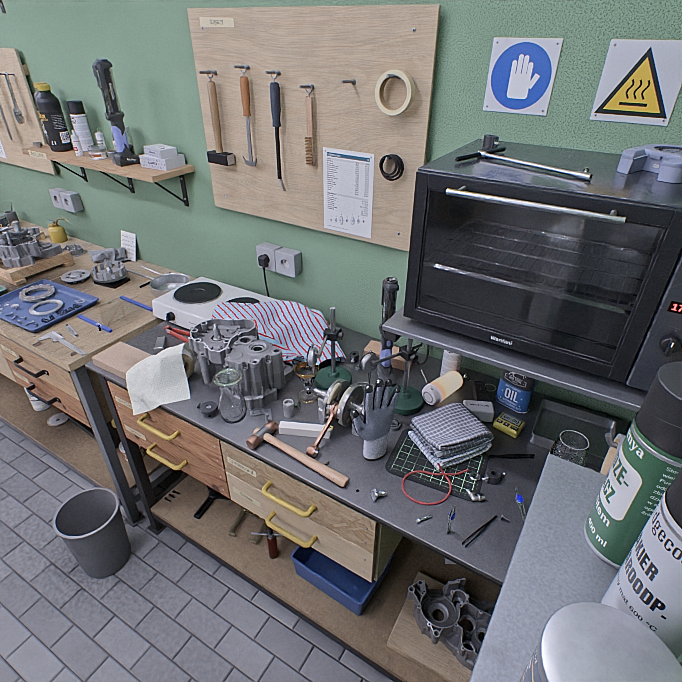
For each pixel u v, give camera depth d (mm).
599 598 419
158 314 1816
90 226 2402
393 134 1308
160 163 1735
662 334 840
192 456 1514
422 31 1149
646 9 943
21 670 1618
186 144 1781
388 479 1184
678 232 754
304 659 1654
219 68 1508
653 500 388
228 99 1546
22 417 2433
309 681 1599
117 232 2299
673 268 793
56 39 1888
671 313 816
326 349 1588
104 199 2228
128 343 1683
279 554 1810
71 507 1860
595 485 523
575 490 517
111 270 2054
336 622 1604
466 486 1164
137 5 1599
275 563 1780
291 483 1266
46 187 2450
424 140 1270
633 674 294
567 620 321
